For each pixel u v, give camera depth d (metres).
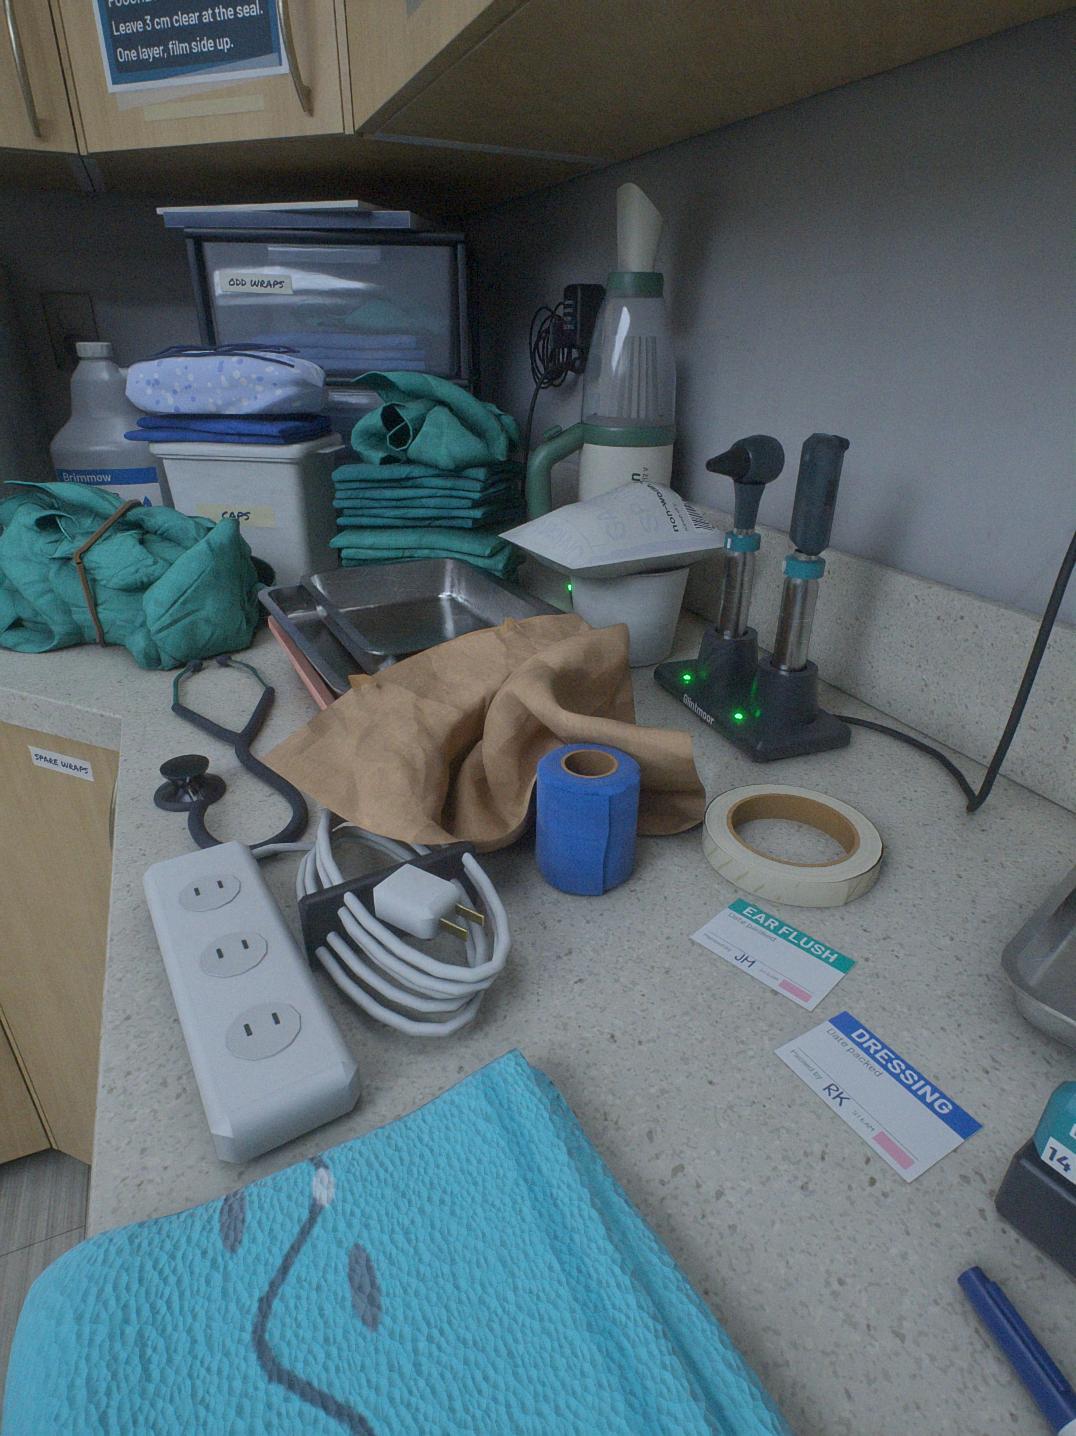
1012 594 0.597
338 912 0.405
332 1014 0.358
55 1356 0.234
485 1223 0.277
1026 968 0.406
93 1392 0.226
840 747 0.649
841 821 0.521
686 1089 0.353
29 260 1.225
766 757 0.616
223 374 0.863
